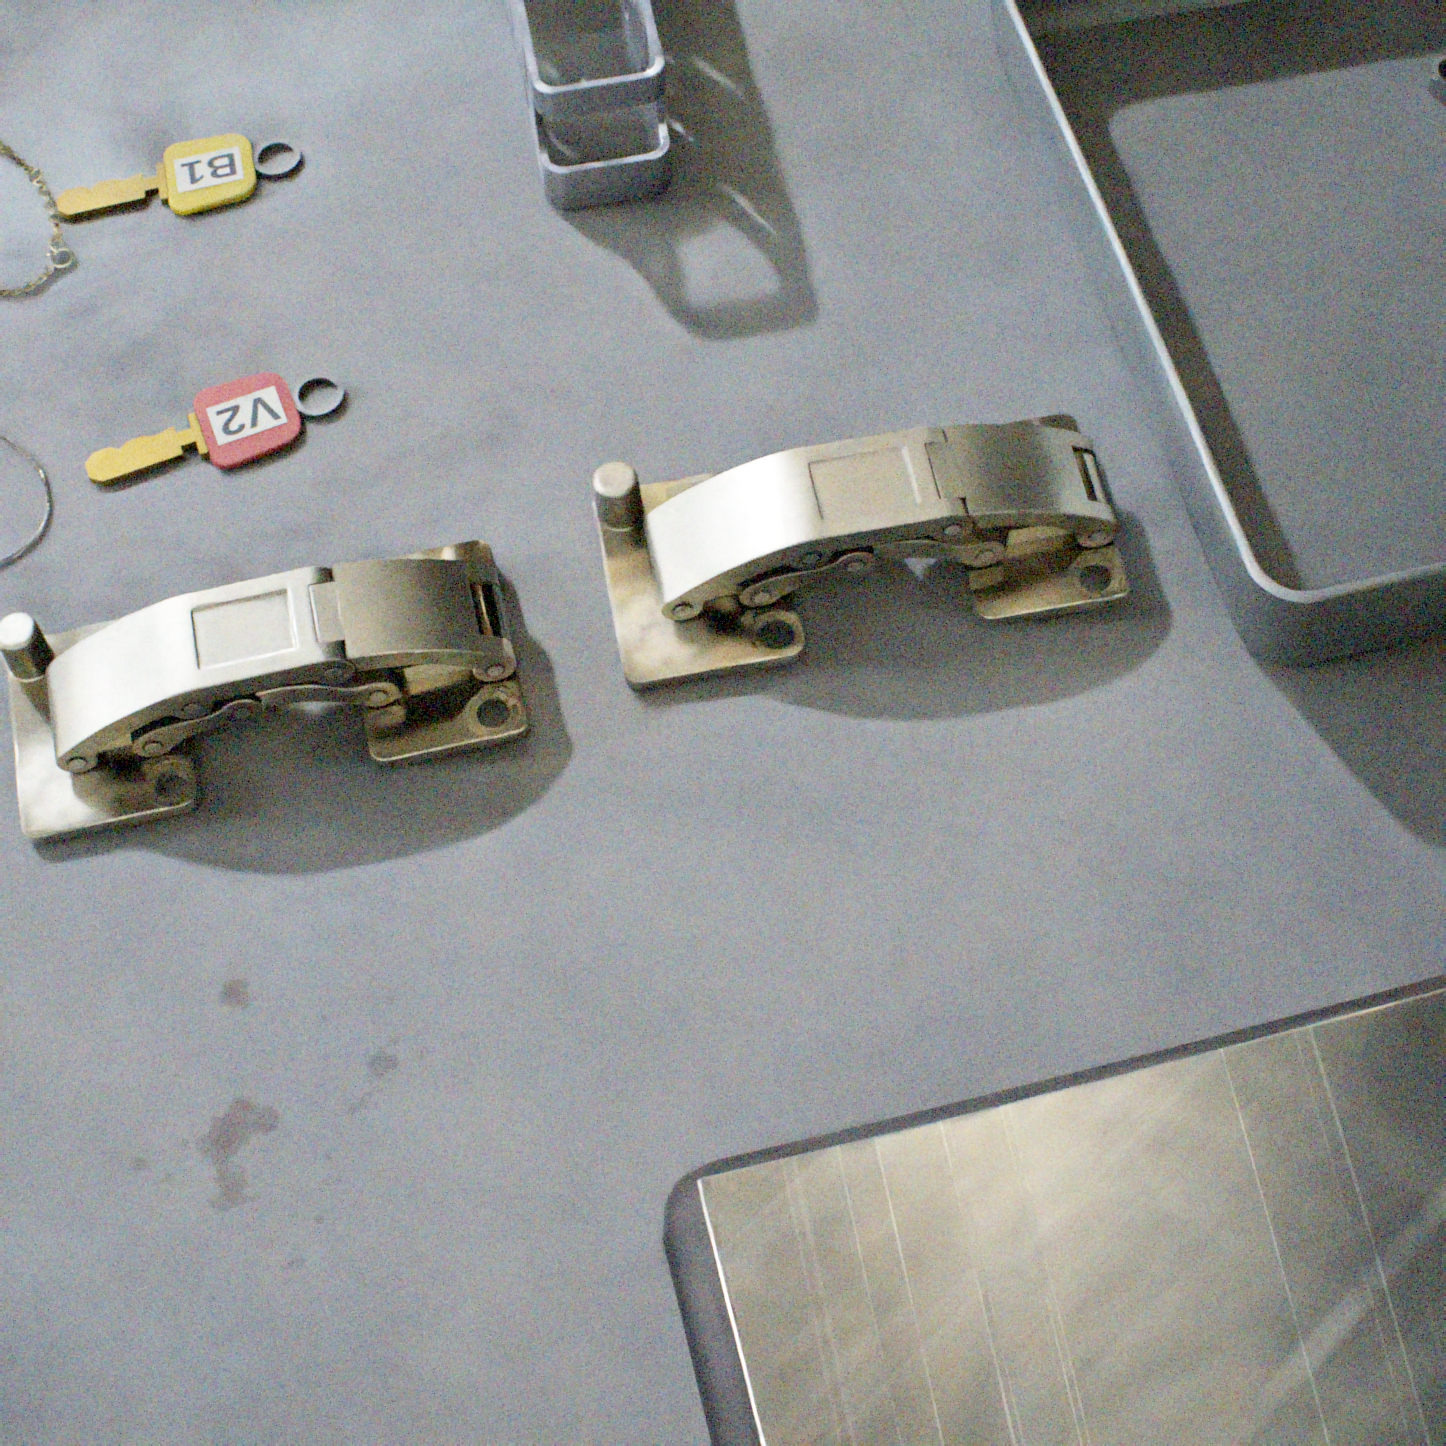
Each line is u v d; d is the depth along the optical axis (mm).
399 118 632
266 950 519
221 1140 498
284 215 617
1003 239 606
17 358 598
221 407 585
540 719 544
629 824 531
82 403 591
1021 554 554
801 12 647
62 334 601
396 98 636
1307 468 566
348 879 526
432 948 518
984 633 551
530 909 522
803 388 585
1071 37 634
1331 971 509
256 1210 490
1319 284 592
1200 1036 503
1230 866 521
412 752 534
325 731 544
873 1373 438
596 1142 496
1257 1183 450
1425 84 624
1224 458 568
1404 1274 439
